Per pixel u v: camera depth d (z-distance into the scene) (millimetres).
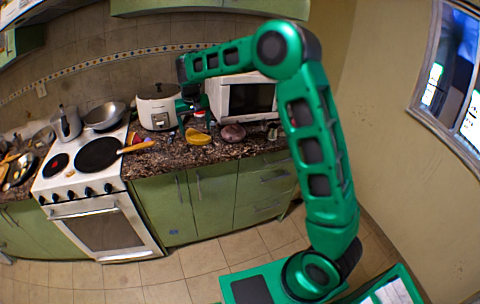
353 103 1543
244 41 312
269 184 1103
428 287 732
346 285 459
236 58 351
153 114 791
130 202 731
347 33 1303
